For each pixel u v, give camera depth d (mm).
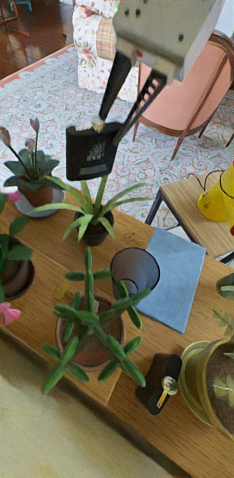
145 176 1743
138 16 243
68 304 268
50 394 314
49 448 182
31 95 2340
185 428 360
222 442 353
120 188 1659
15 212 583
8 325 334
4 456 139
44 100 2297
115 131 301
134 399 378
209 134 2098
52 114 2162
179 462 338
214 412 277
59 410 279
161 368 345
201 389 296
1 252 303
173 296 477
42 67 2718
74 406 339
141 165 1812
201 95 1338
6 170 1708
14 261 320
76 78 2600
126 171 1765
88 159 326
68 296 354
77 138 286
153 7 237
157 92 280
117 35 272
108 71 2205
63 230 559
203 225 764
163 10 234
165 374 321
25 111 2169
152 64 280
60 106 2248
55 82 2522
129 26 248
